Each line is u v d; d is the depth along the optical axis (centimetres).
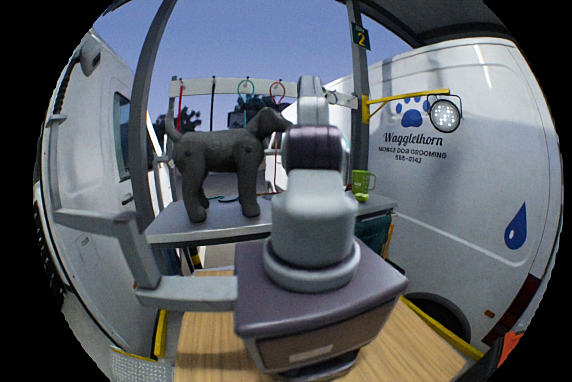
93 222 9.5
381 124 127.7
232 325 28.8
